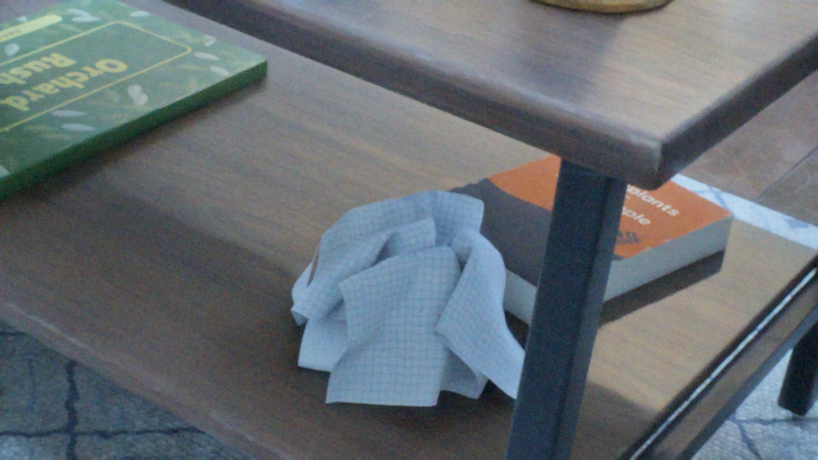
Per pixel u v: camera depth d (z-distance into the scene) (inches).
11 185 41.77
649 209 43.15
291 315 38.29
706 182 61.97
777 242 44.90
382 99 50.41
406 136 48.16
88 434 42.60
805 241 58.01
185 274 39.39
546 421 27.63
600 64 26.01
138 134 45.94
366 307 34.40
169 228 41.35
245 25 27.50
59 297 37.74
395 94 50.89
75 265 39.13
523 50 26.14
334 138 47.42
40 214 41.18
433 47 25.77
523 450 28.18
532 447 28.03
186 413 34.72
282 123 47.91
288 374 36.04
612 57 26.35
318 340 36.14
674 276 42.38
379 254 36.16
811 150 65.99
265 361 36.40
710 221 42.95
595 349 38.61
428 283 35.13
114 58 49.20
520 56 25.89
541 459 28.01
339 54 26.50
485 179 43.56
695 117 24.62
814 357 46.11
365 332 34.62
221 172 44.54
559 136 24.51
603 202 25.38
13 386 44.11
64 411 43.38
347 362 34.99
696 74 26.13
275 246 41.19
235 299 38.63
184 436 43.04
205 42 51.23
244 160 45.39
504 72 25.19
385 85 26.21
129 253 39.97
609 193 25.32
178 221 41.74
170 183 43.58
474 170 46.64
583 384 27.83
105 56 49.25
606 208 25.46
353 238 37.15
